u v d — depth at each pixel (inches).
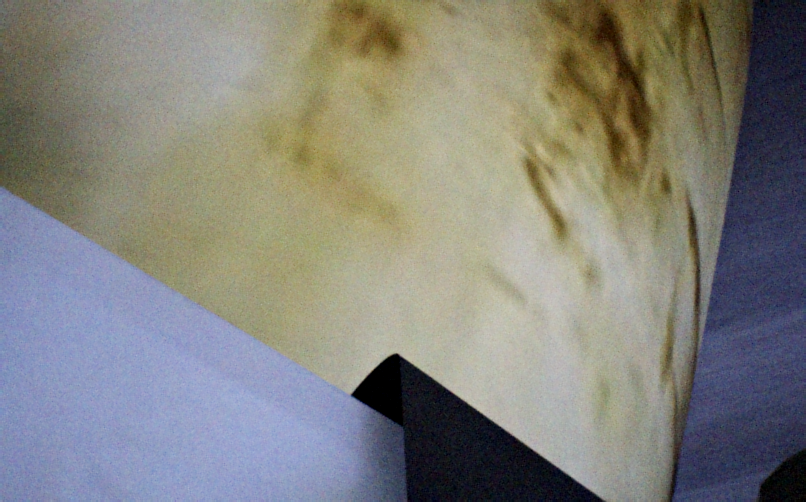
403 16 4.60
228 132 4.02
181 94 4.12
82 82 4.18
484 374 3.90
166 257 3.65
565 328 4.30
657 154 5.28
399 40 4.52
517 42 4.82
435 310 3.89
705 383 9.35
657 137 5.32
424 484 1.99
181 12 4.42
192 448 1.98
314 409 2.25
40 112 4.09
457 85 4.51
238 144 4.00
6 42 4.45
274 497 2.01
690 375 5.48
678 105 5.60
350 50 4.40
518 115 4.61
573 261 4.48
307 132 4.10
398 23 4.57
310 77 4.26
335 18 4.49
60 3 4.55
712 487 9.74
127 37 4.33
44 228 2.21
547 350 4.17
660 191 5.21
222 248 3.71
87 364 1.98
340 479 2.13
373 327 3.73
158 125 4.01
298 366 2.37
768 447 9.51
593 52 5.12
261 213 3.83
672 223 5.27
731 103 6.54
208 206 3.81
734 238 8.80
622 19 5.40
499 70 4.68
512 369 4.00
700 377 9.33
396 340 3.75
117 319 2.09
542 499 2.31
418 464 2.05
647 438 4.66
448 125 4.37
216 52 4.27
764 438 9.48
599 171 4.82
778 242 8.76
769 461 9.56
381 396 2.68
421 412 2.29
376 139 4.18
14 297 2.00
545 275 4.32
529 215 4.39
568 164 4.68
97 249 2.27
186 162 3.91
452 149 4.32
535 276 4.28
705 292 5.83
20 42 4.42
